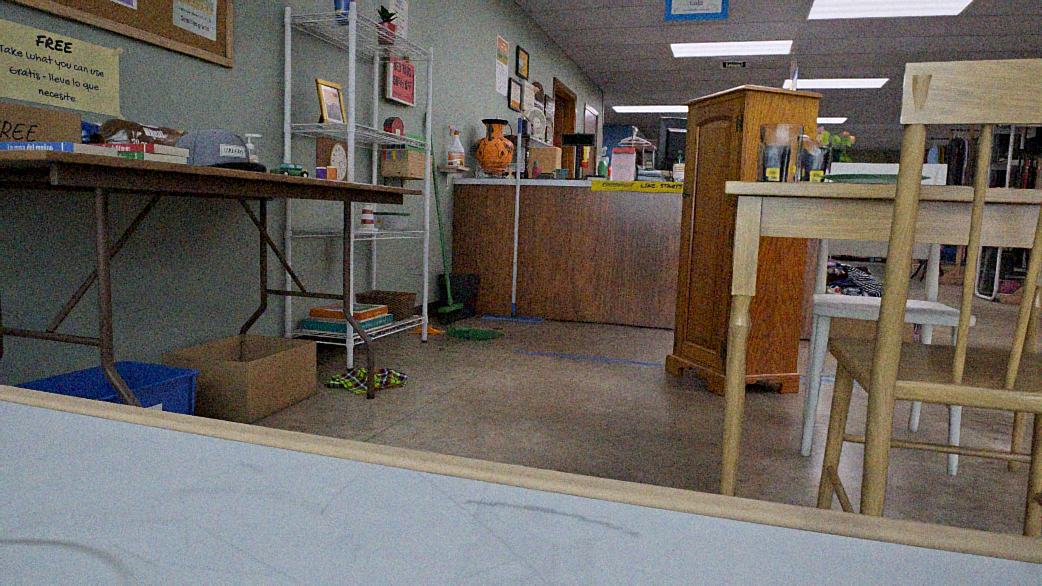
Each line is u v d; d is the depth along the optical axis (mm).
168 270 2289
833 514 159
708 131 2755
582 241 4358
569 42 6747
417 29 3913
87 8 1908
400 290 3947
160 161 1380
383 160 3613
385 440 1985
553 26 6200
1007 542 146
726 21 5823
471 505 160
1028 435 2235
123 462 177
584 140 4303
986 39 5939
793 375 2718
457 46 4477
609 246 4310
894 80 7780
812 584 129
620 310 4332
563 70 7159
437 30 4168
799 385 2860
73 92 1901
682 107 10318
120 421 215
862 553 142
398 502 160
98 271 1444
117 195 2072
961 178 8606
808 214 1237
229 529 143
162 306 2275
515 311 4413
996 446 2109
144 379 1932
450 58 4384
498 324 4205
